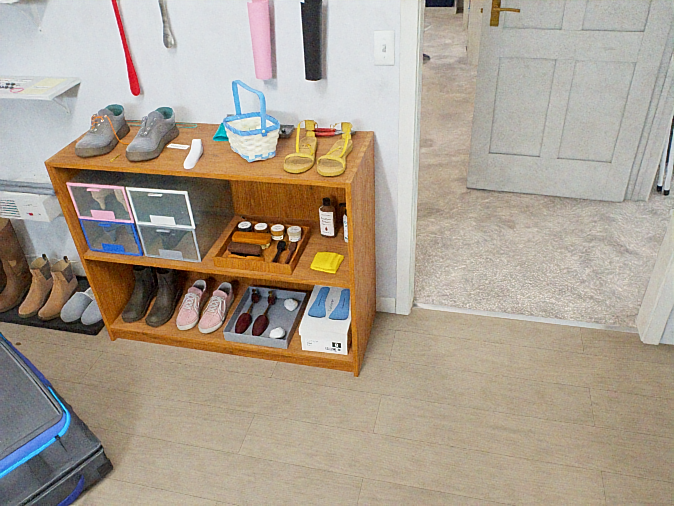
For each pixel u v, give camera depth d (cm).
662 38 267.8
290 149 197.9
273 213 238.4
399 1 181.0
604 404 208.5
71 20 211.8
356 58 194.7
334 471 192.2
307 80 203.4
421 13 184.3
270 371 230.6
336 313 227.0
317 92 205.1
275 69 203.9
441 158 375.7
